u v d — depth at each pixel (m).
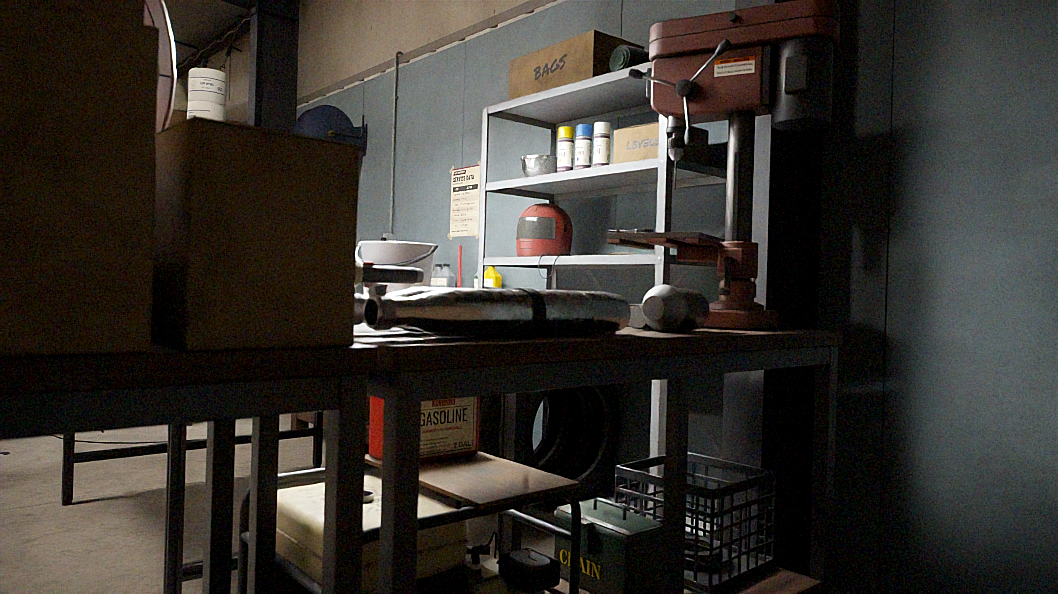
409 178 4.692
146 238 0.891
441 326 1.256
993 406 2.183
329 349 1.036
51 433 0.825
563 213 3.268
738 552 1.980
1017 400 2.137
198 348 0.938
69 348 0.841
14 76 0.803
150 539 2.803
